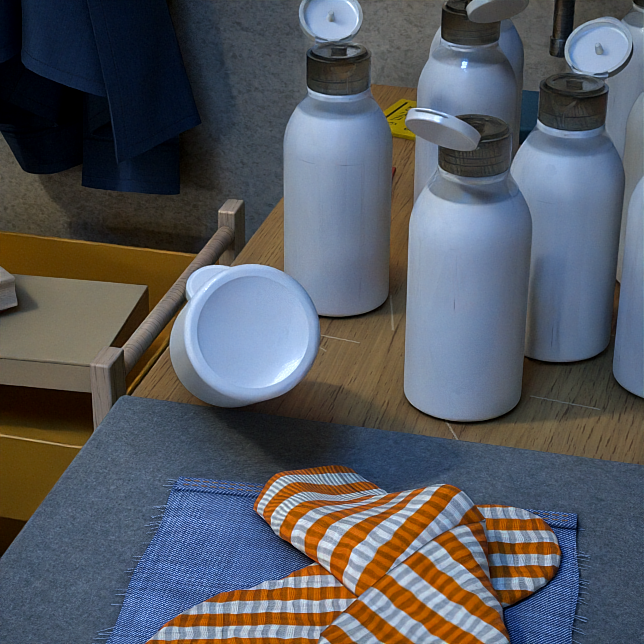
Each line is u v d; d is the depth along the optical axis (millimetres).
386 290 1013
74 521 782
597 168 900
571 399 913
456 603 697
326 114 957
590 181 898
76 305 1285
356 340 975
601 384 928
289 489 769
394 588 705
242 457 834
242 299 777
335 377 934
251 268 776
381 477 818
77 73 1328
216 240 1304
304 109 964
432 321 865
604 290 935
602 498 802
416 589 704
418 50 1414
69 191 1571
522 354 890
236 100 1481
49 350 1218
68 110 1491
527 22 1378
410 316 881
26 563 751
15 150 1521
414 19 1403
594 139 922
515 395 895
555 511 791
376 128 957
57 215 1586
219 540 764
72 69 1327
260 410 900
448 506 735
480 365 870
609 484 813
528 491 807
